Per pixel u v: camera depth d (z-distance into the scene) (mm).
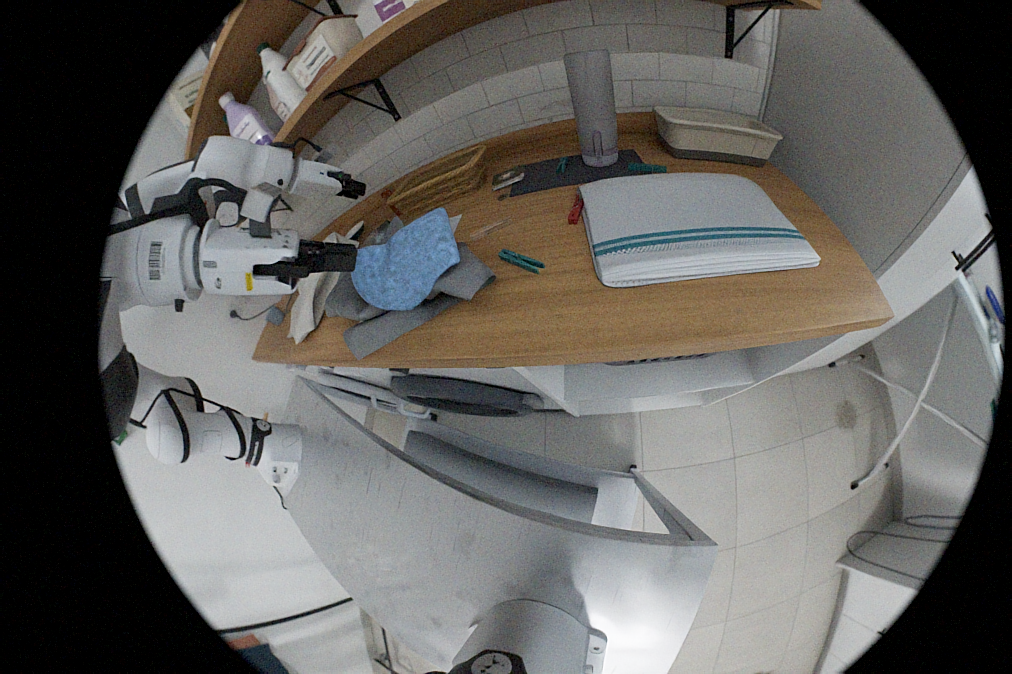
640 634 108
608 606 141
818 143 194
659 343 195
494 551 200
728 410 847
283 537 381
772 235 207
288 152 166
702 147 309
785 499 551
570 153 442
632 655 90
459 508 235
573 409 820
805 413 694
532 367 362
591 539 192
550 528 207
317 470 297
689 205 259
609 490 660
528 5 175
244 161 98
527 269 272
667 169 335
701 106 356
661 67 291
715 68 250
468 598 165
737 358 556
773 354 426
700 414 879
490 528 217
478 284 239
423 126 436
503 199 381
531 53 293
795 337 174
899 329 380
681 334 193
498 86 366
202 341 280
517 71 334
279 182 172
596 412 979
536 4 176
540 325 233
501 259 294
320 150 230
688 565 147
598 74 212
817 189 254
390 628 124
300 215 590
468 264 250
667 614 117
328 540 215
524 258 272
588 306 230
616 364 615
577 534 198
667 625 108
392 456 288
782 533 472
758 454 705
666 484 777
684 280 219
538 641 98
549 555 190
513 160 492
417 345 260
